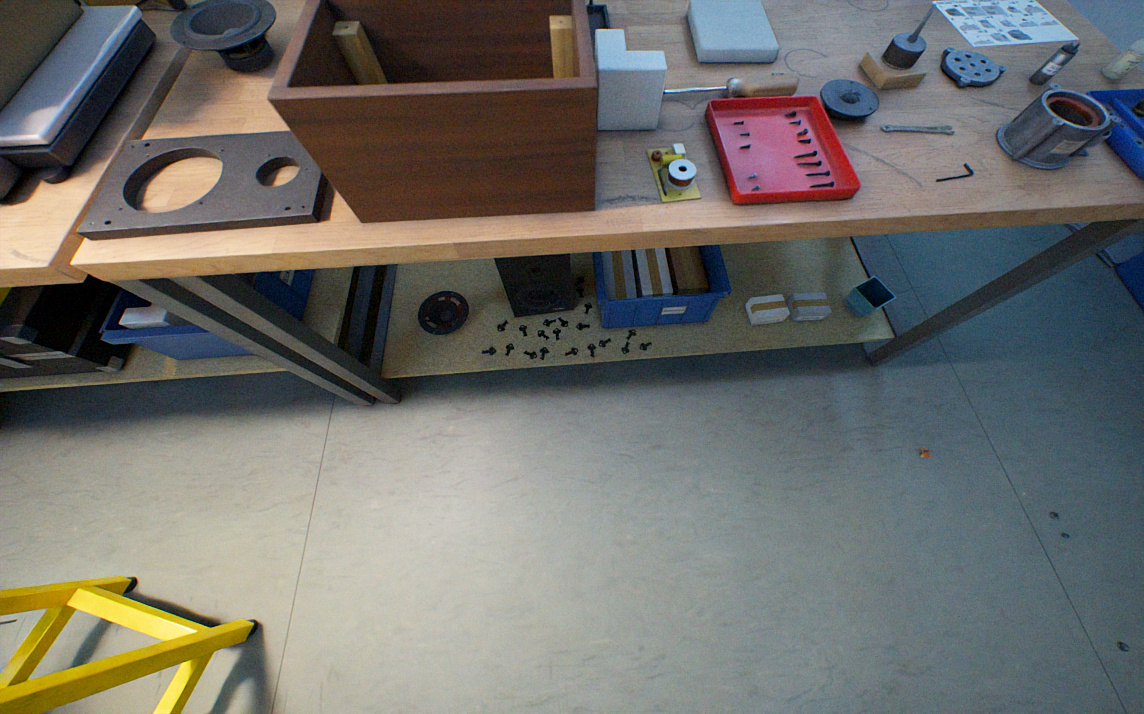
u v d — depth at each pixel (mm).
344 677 931
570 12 462
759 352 1310
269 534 1054
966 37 707
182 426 1170
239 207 488
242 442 1154
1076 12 751
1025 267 831
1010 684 950
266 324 713
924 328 1080
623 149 568
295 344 793
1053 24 731
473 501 1099
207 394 1213
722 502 1111
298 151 531
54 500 1079
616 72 507
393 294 1216
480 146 415
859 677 950
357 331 1149
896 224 539
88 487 1094
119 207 484
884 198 537
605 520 1085
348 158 414
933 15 737
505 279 1003
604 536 1068
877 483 1141
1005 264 1485
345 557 1035
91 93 546
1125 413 1246
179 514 1070
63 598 861
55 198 509
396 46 478
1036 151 558
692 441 1181
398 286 1228
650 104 548
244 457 1136
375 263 516
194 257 475
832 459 1167
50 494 1085
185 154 537
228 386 1225
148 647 748
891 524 1095
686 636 978
